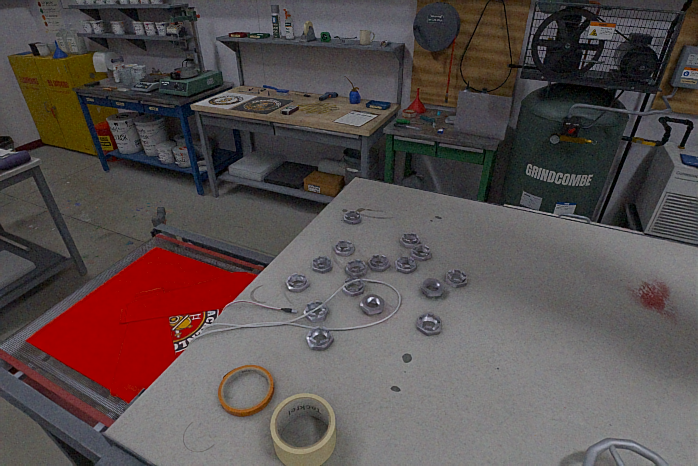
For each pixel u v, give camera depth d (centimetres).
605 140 215.3
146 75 395.6
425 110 302.6
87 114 390.1
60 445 120.7
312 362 71.3
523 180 246.5
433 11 259.3
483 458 56.7
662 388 65.5
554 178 231.8
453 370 69.6
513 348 73.5
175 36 358.0
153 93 349.1
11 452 174.8
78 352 124.9
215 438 59.4
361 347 74.1
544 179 235.3
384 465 56.1
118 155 415.0
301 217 346.6
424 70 298.3
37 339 129.1
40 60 413.9
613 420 61.0
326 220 110.9
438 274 91.4
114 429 60.3
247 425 61.2
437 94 303.5
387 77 315.8
